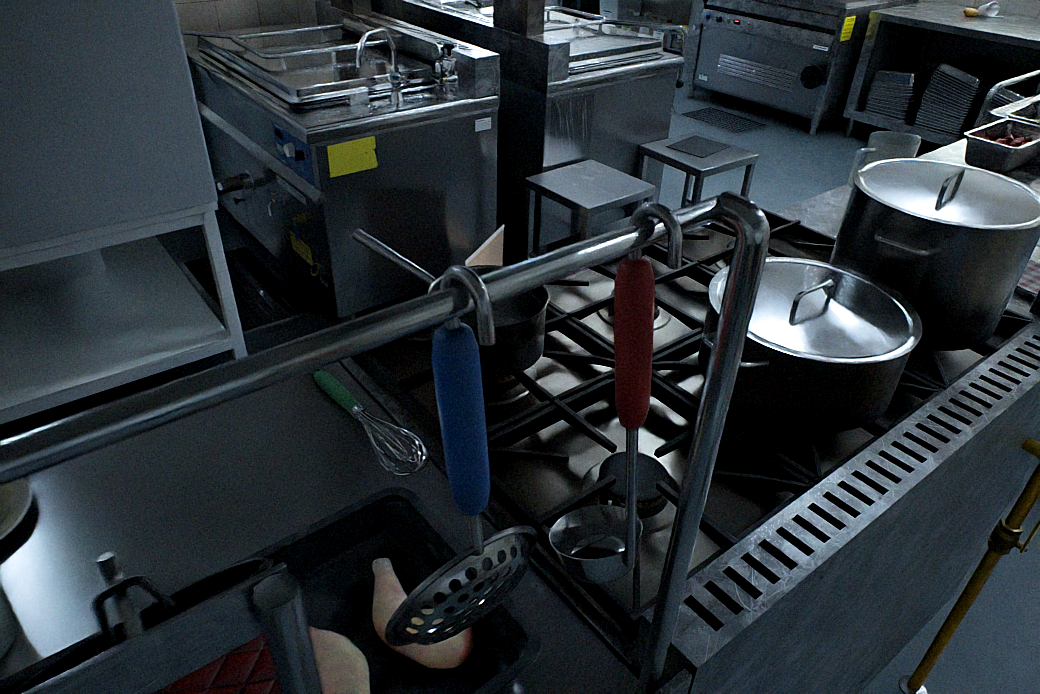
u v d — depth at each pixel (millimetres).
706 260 1623
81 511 1027
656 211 430
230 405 1228
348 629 879
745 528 1059
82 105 1963
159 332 2589
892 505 944
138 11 1939
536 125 3145
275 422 1195
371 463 1121
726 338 498
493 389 1292
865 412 1129
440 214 2937
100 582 930
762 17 5304
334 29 3400
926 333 1318
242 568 405
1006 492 1550
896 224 1261
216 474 1094
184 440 1154
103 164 2061
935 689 1792
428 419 1161
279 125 2594
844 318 1156
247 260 3542
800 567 854
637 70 3274
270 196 3041
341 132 2502
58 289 2817
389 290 2959
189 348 2512
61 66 1893
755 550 873
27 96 1880
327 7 3499
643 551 1020
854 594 1063
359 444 1156
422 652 821
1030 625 1949
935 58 5383
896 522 1008
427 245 2971
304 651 366
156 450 1133
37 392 2294
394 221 2815
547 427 1234
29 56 1843
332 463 1119
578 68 3151
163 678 343
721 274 1266
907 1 5198
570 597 929
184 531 1002
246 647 416
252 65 2820
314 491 1070
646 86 3363
